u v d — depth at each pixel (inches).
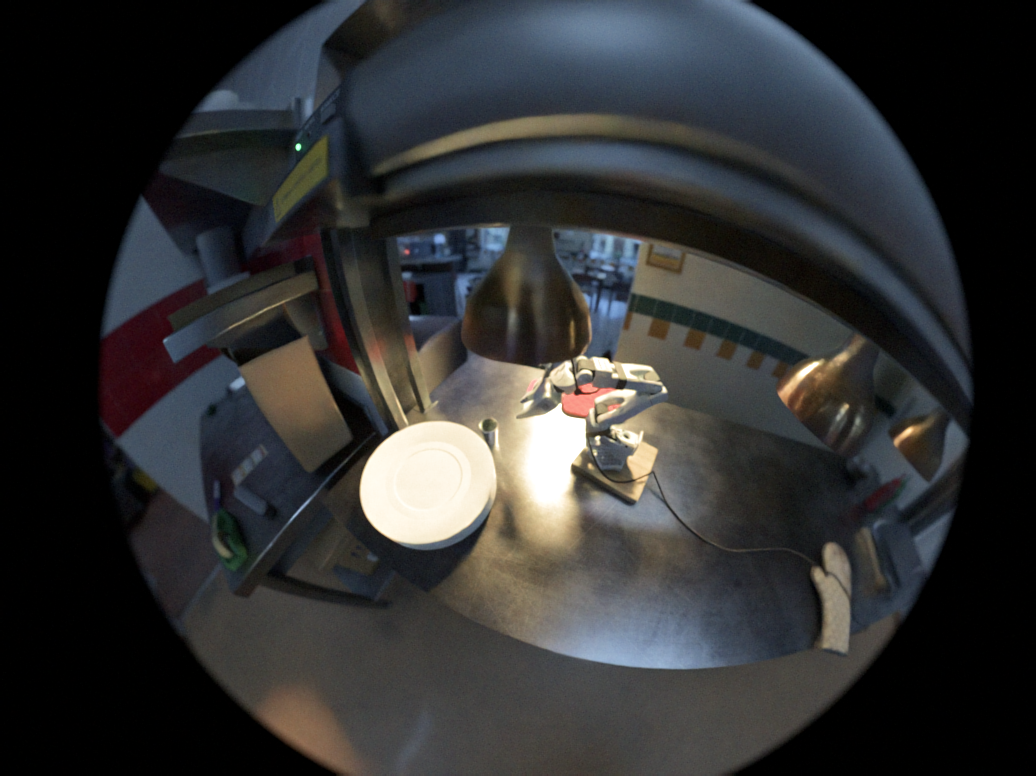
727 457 19.17
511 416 23.39
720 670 13.41
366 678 12.29
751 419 59.82
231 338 7.16
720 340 52.45
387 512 11.77
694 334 55.07
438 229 8.85
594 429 16.61
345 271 10.64
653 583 10.51
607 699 14.42
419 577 10.28
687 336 56.28
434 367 52.56
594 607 9.63
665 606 9.06
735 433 22.14
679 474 17.89
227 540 5.38
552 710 13.42
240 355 10.94
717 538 12.38
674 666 5.59
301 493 13.03
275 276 9.20
